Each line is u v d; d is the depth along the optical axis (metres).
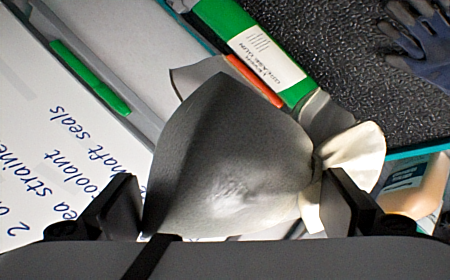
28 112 0.335
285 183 0.111
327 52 0.428
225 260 0.059
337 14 0.380
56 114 0.352
